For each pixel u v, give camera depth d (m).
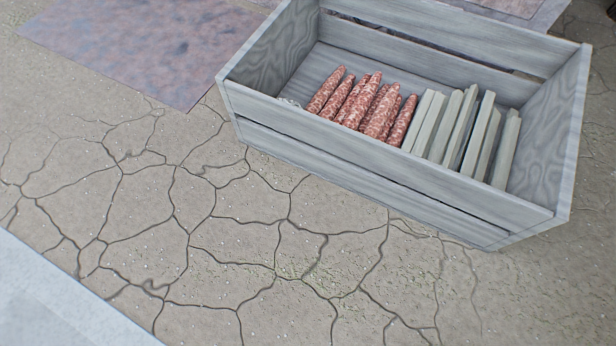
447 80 0.614
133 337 0.428
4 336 0.429
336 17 0.621
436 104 0.565
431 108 0.559
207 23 0.732
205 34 0.714
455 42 0.541
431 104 0.563
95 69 0.664
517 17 0.506
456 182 0.367
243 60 0.451
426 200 0.438
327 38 0.669
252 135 0.529
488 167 0.544
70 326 0.434
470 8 0.531
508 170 0.502
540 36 0.471
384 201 0.501
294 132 0.451
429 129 0.541
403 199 0.465
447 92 0.624
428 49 0.579
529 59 0.506
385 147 0.378
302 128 0.431
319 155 0.474
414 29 0.557
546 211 0.339
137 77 0.653
